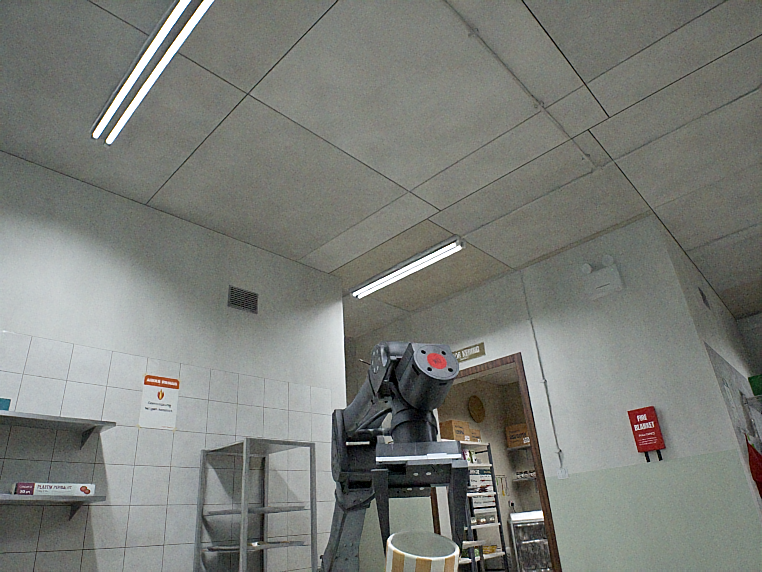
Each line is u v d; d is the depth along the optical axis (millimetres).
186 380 2879
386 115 2558
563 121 2685
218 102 2387
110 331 2650
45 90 2214
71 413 2362
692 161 3080
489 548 6111
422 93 2439
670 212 3633
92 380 2491
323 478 3349
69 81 2184
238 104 2415
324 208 3277
